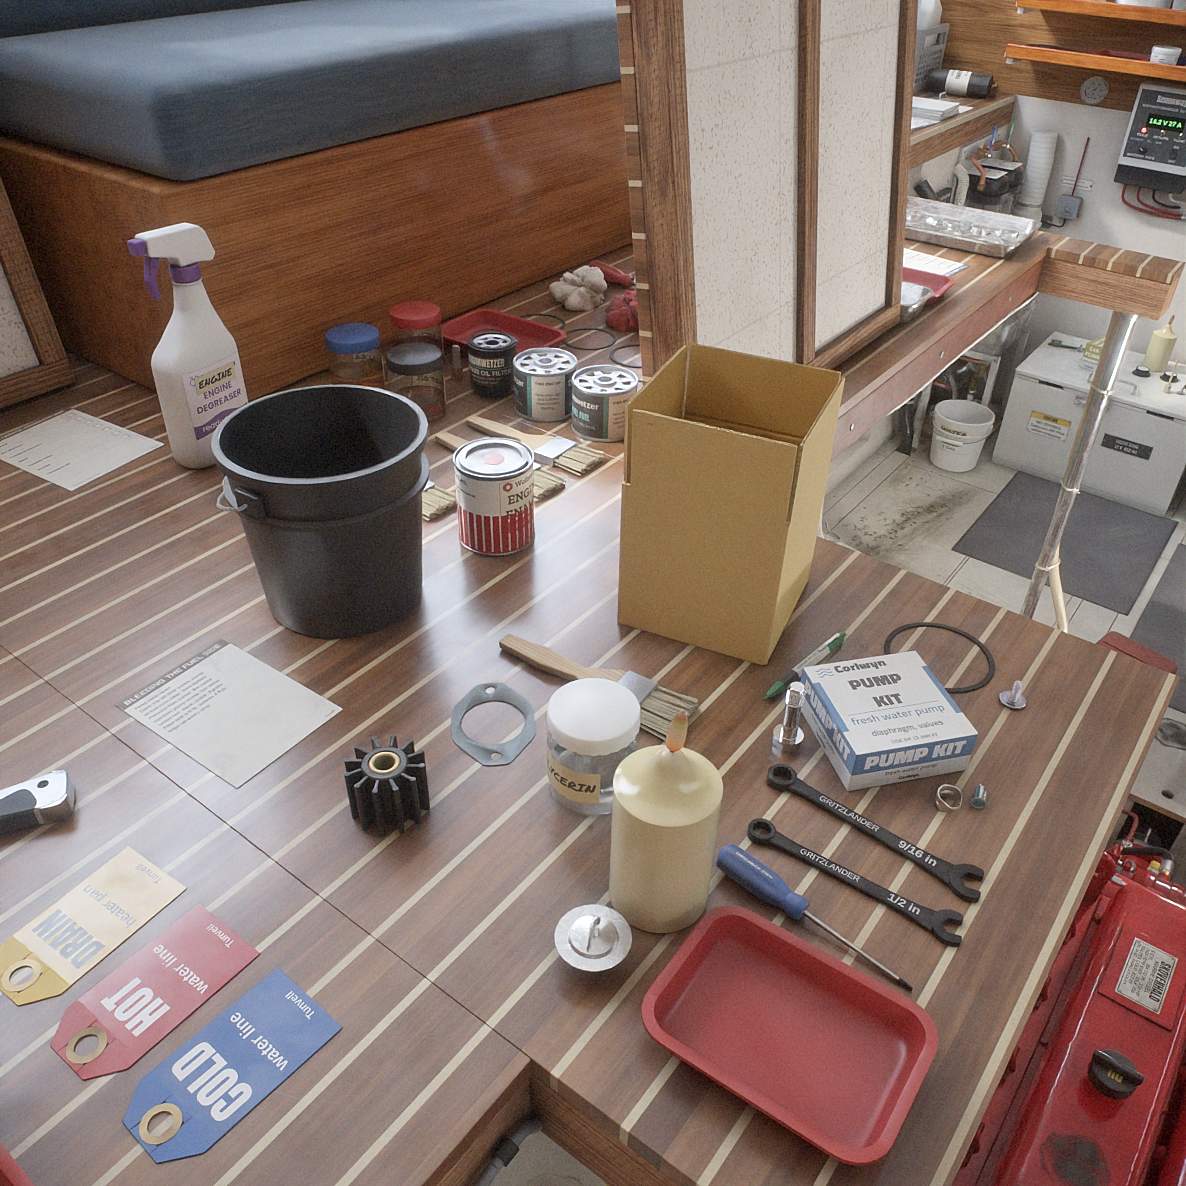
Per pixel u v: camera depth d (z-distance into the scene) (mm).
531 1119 686
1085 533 3181
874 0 1342
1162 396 3189
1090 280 2026
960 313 1734
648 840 678
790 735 878
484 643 998
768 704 935
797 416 992
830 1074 651
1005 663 988
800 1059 659
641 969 713
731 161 1172
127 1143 608
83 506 1187
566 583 1081
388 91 1370
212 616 1025
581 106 1724
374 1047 662
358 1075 647
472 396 1438
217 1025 671
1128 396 3183
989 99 3286
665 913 721
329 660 973
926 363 1682
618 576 1093
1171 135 3079
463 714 916
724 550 924
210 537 1139
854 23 1316
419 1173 599
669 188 1080
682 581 964
